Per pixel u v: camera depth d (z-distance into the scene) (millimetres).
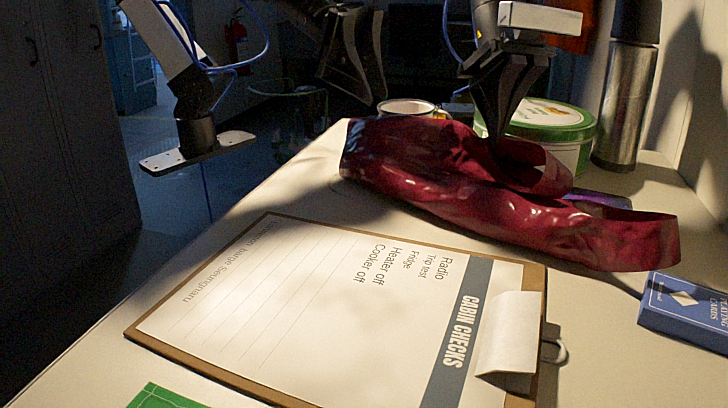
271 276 389
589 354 292
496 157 524
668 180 568
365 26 558
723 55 458
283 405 263
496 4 455
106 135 1663
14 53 1201
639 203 506
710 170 489
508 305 326
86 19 1463
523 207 417
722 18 455
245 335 320
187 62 600
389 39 3321
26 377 1074
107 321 335
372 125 577
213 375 284
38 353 1169
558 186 410
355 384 277
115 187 1747
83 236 1601
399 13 3172
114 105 1681
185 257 426
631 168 590
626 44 523
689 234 431
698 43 535
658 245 321
